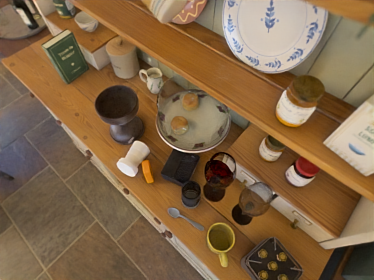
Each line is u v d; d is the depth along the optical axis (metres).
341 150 0.488
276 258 0.665
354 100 0.556
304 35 0.512
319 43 0.526
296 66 0.601
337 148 0.493
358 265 0.730
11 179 1.819
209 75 0.626
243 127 0.937
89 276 1.491
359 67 0.503
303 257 0.714
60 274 1.501
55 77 1.117
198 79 0.620
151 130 0.955
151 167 0.874
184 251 1.376
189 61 0.654
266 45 0.593
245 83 0.609
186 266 1.505
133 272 1.496
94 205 1.715
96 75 1.117
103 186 1.786
